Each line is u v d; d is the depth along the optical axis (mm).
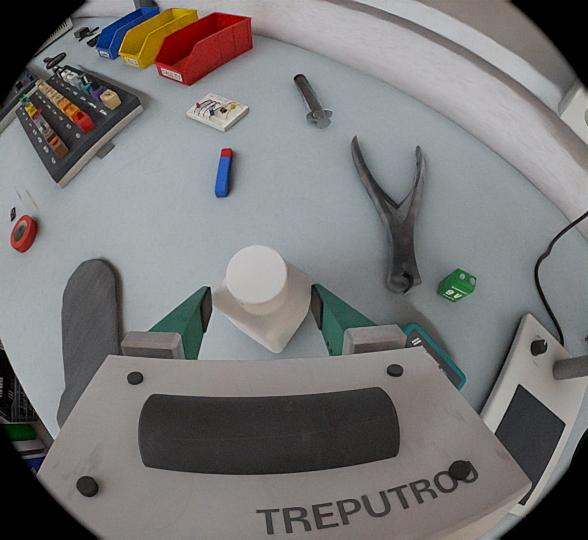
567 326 296
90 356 265
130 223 335
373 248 329
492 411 241
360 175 352
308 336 294
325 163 370
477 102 364
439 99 411
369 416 65
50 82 443
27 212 343
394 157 379
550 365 255
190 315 146
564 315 302
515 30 200
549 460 207
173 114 406
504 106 332
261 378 95
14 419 758
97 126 357
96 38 571
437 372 96
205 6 499
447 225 344
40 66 575
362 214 344
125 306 298
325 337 170
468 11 224
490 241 338
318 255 325
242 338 291
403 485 52
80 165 364
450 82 370
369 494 52
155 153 376
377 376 96
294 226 336
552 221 358
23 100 398
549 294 313
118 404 74
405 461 60
